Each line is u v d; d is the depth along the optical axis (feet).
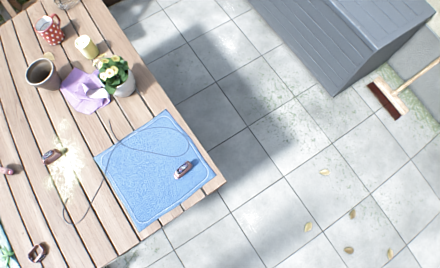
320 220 4.766
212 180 2.611
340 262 4.528
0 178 2.625
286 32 5.555
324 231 4.702
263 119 5.379
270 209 4.837
